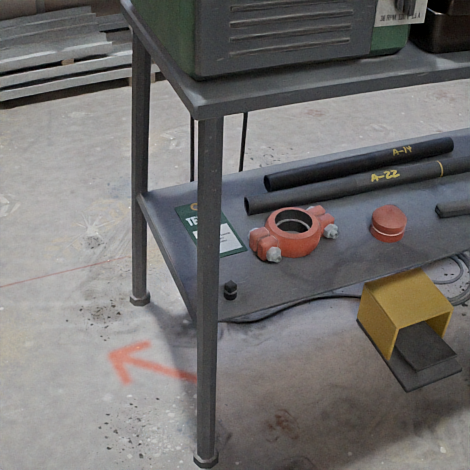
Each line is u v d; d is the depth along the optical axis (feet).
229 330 4.466
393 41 2.583
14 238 5.120
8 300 4.605
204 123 2.449
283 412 3.966
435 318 4.354
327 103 6.886
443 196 3.972
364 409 3.988
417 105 6.948
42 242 5.093
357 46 2.475
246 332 4.456
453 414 3.954
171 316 4.548
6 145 6.148
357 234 3.672
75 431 3.807
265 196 3.743
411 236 3.672
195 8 2.166
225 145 6.200
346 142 6.308
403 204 3.896
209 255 2.798
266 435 3.837
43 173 5.800
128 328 4.451
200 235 2.756
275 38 2.321
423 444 3.788
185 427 3.865
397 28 2.548
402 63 2.639
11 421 3.831
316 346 4.374
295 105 6.827
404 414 3.958
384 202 3.904
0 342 4.305
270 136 6.343
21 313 4.515
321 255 3.532
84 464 3.637
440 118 6.756
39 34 6.877
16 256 4.961
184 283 3.345
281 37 2.328
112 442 3.762
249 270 3.430
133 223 4.105
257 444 3.788
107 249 5.052
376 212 3.628
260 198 3.730
